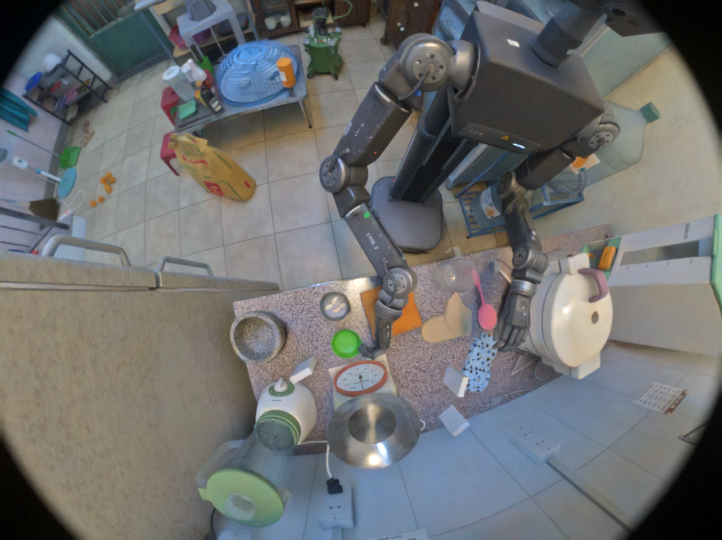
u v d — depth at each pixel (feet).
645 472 0.610
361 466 1.362
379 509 1.212
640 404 1.101
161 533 0.639
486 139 1.431
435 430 2.074
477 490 1.155
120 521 0.496
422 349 2.178
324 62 4.977
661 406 0.937
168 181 5.199
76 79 4.056
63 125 5.194
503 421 1.837
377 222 1.647
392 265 1.603
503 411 1.997
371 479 1.558
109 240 4.990
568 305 1.374
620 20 0.362
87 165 5.267
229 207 5.133
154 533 0.606
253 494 0.841
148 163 5.262
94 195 5.141
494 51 0.784
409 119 5.314
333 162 1.593
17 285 0.467
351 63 5.700
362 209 1.673
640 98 1.420
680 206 1.340
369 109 1.300
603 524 0.510
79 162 5.284
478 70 0.884
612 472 0.759
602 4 0.355
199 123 3.759
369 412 1.524
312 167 5.266
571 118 0.940
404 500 1.255
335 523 1.082
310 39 4.430
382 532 1.003
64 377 0.573
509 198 1.925
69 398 0.562
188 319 1.674
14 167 3.499
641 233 1.497
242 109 3.807
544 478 1.010
